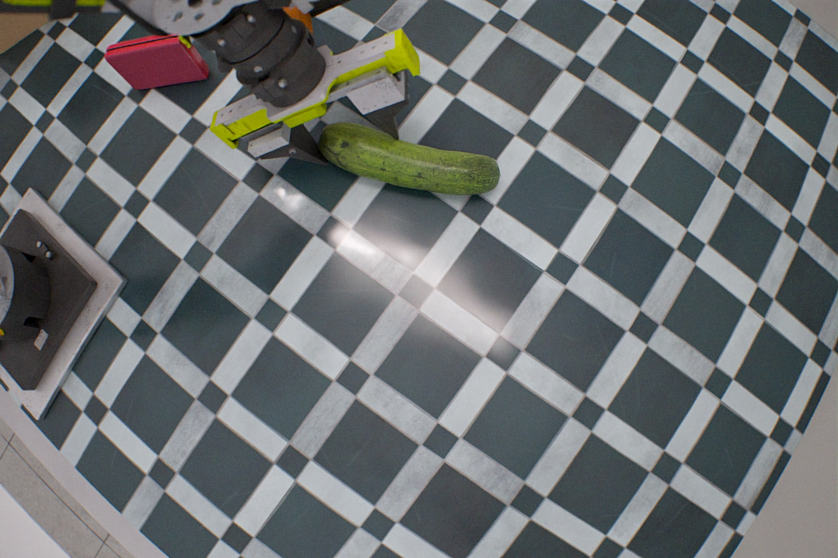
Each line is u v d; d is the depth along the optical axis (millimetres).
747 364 491
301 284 506
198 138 531
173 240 514
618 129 531
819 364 490
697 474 475
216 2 288
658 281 505
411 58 395
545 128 531
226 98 539
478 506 473
